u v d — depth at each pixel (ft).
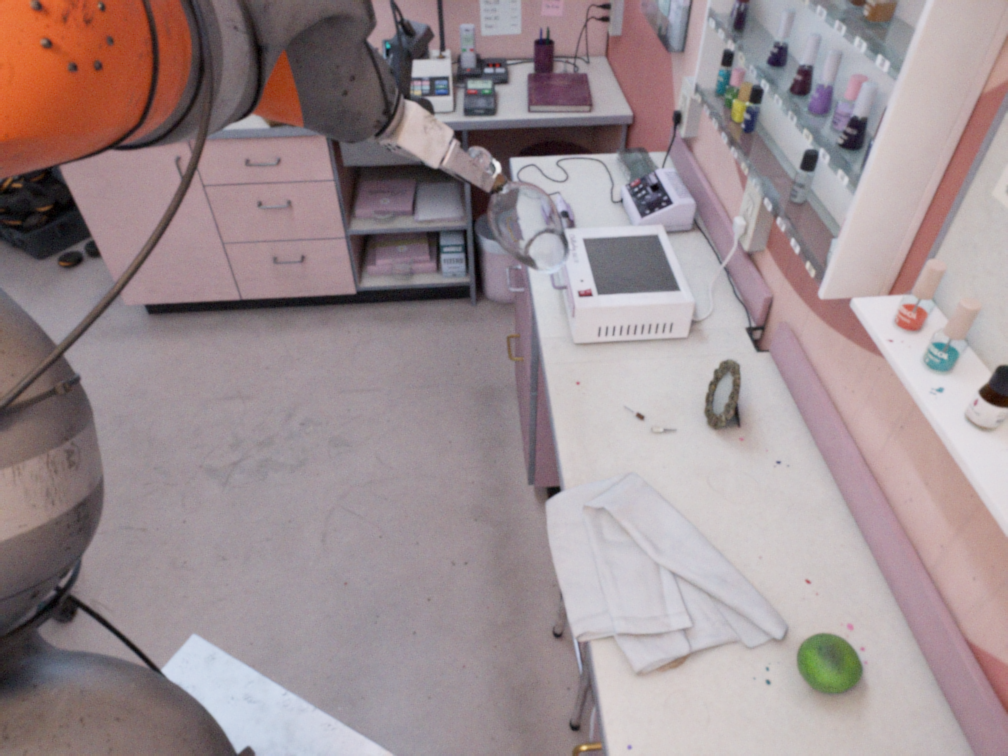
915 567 2.880
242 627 5.900
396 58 2.477
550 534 3.237
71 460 1.137
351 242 8.273
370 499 6.837
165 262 8.111
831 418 3.476
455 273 8.740
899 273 2.989
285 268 8.300
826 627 2.936
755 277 4.312
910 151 2.588
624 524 3.166
